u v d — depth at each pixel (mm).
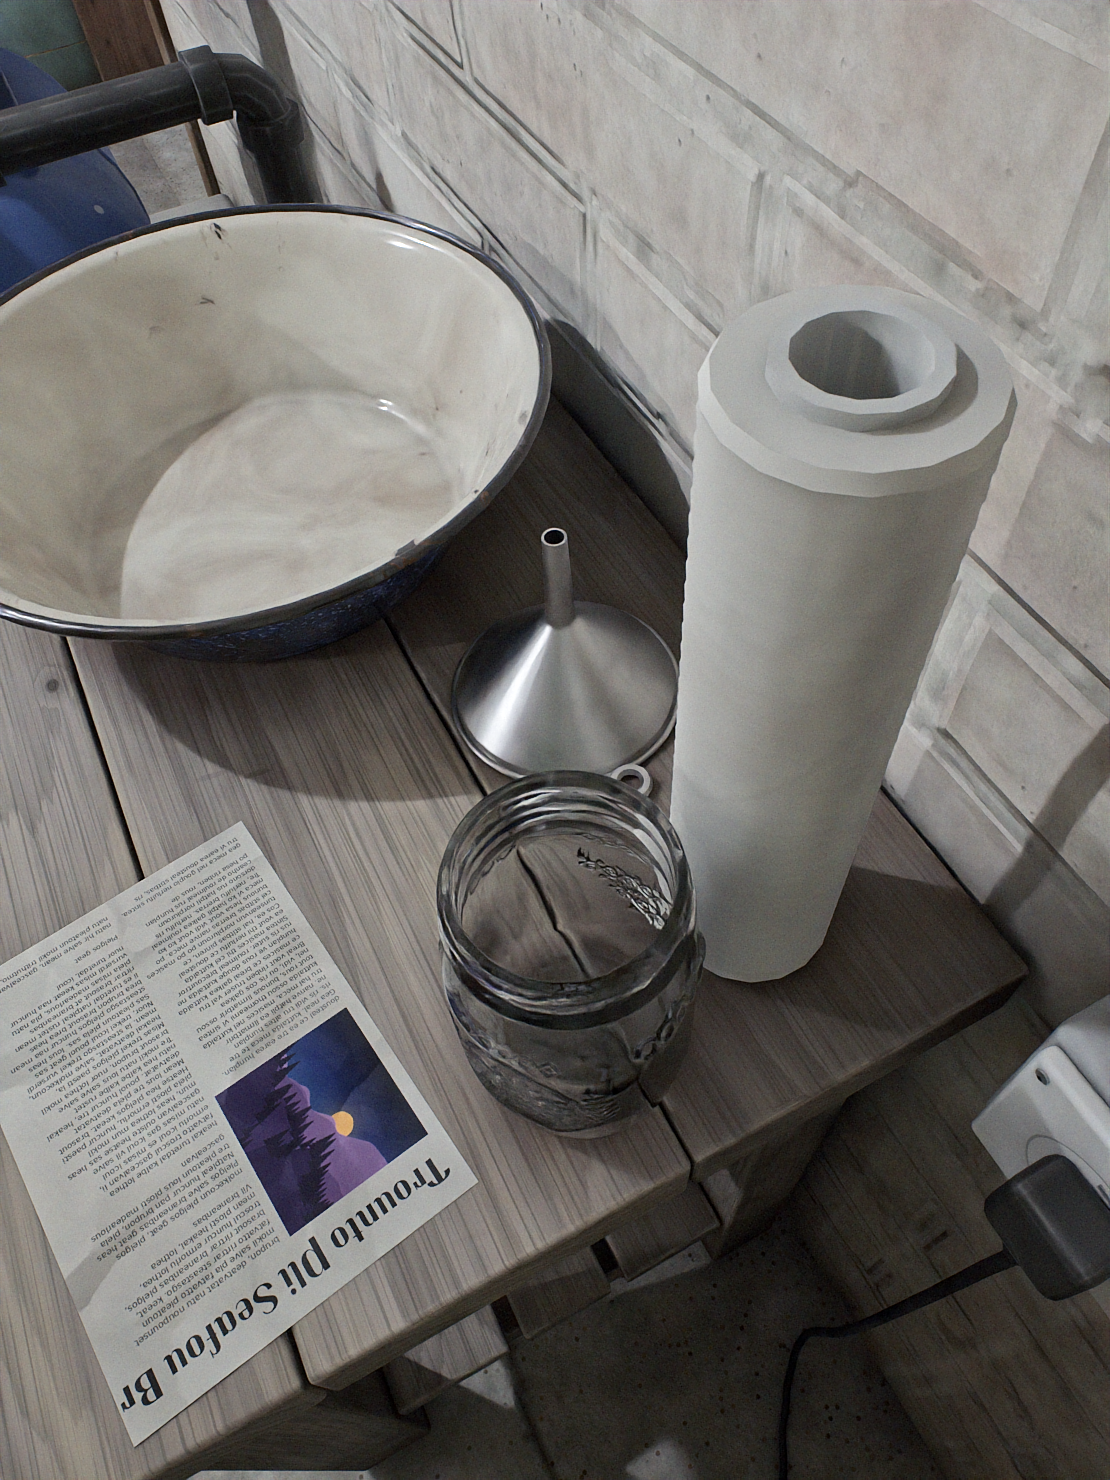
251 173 1178
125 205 876
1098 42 228
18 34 2078
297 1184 364
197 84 651
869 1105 632
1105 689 308
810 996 391
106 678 495
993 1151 391
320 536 536
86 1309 346
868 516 199
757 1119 368
